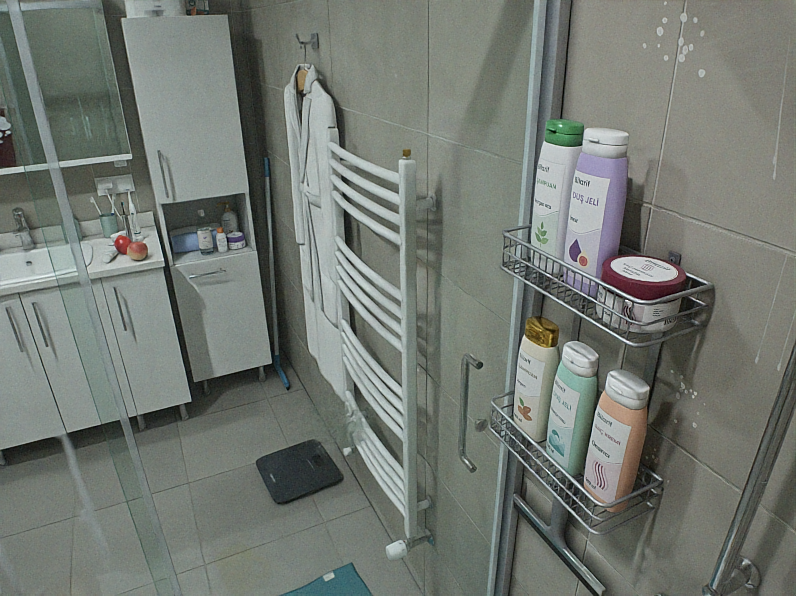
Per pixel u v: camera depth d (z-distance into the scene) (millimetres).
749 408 630
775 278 573
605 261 676
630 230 741
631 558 868
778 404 526
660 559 809
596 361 766
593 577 940
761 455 553
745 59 553
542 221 778
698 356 682
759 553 652
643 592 856
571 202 714
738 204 595
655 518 803
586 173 678
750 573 658
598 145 655
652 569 828
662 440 762
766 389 607
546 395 875
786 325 572
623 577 897
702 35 588
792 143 529
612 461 746
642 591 858
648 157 691
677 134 646
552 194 747
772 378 598
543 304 947
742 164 581
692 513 737
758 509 643
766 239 574
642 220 719
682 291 635
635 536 850
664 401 746
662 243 698
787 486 604
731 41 562
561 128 712
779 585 633
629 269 652
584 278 721
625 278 630
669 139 657
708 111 604
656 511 798
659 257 707
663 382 741
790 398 516
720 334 647
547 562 1099
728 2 555
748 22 542
